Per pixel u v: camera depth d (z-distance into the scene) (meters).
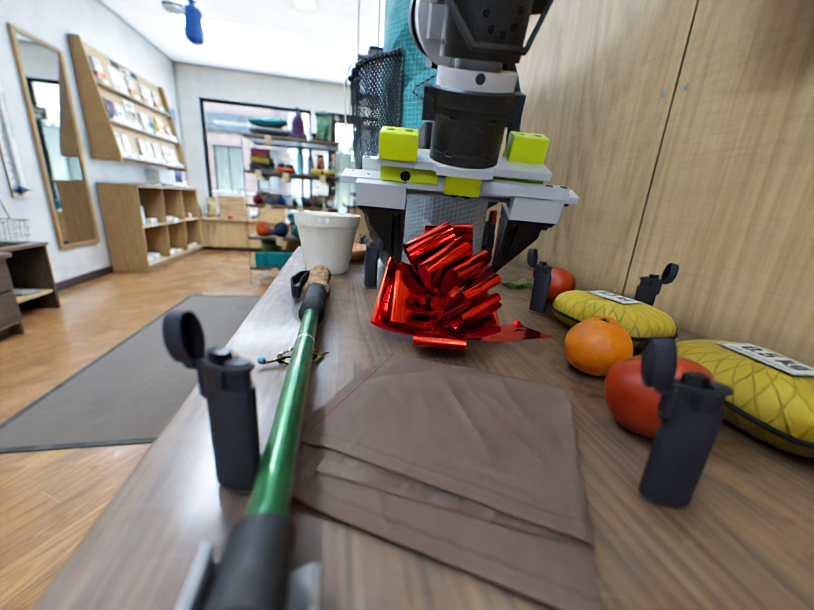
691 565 0.150
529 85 0.861
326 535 0.153
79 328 2.109
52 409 1.354
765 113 0.387
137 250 3.425
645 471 0.182
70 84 2.893
